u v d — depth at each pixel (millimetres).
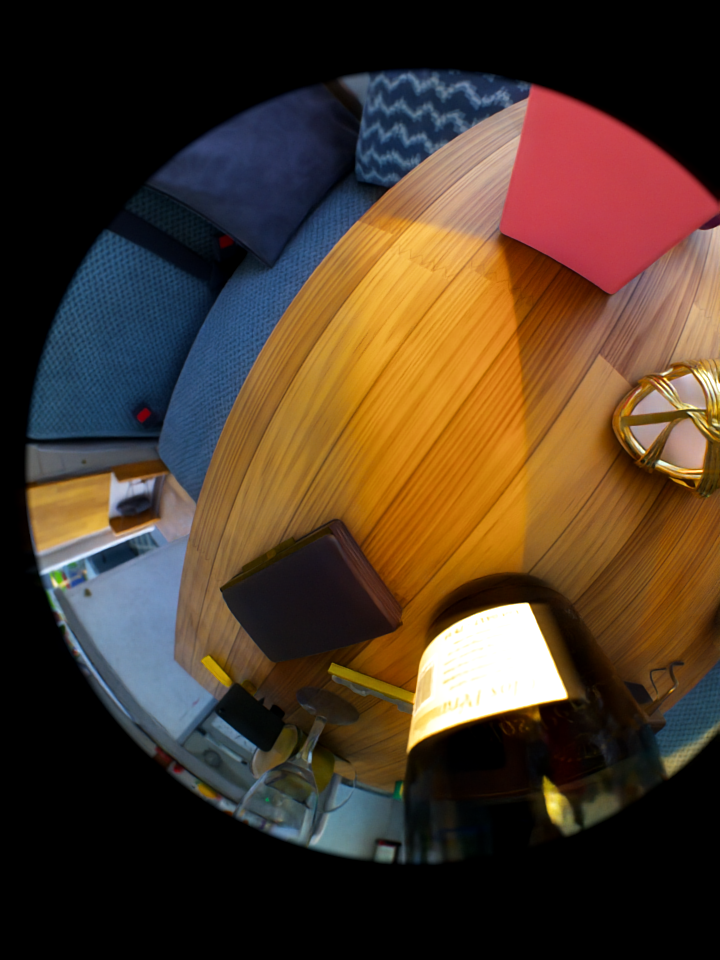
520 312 118
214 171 175
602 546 130
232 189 221
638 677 140
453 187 109
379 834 476
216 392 439
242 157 187
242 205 253
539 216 84
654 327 109
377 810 614
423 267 119
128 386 362
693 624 129
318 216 367
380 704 164
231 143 154
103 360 272
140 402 413
